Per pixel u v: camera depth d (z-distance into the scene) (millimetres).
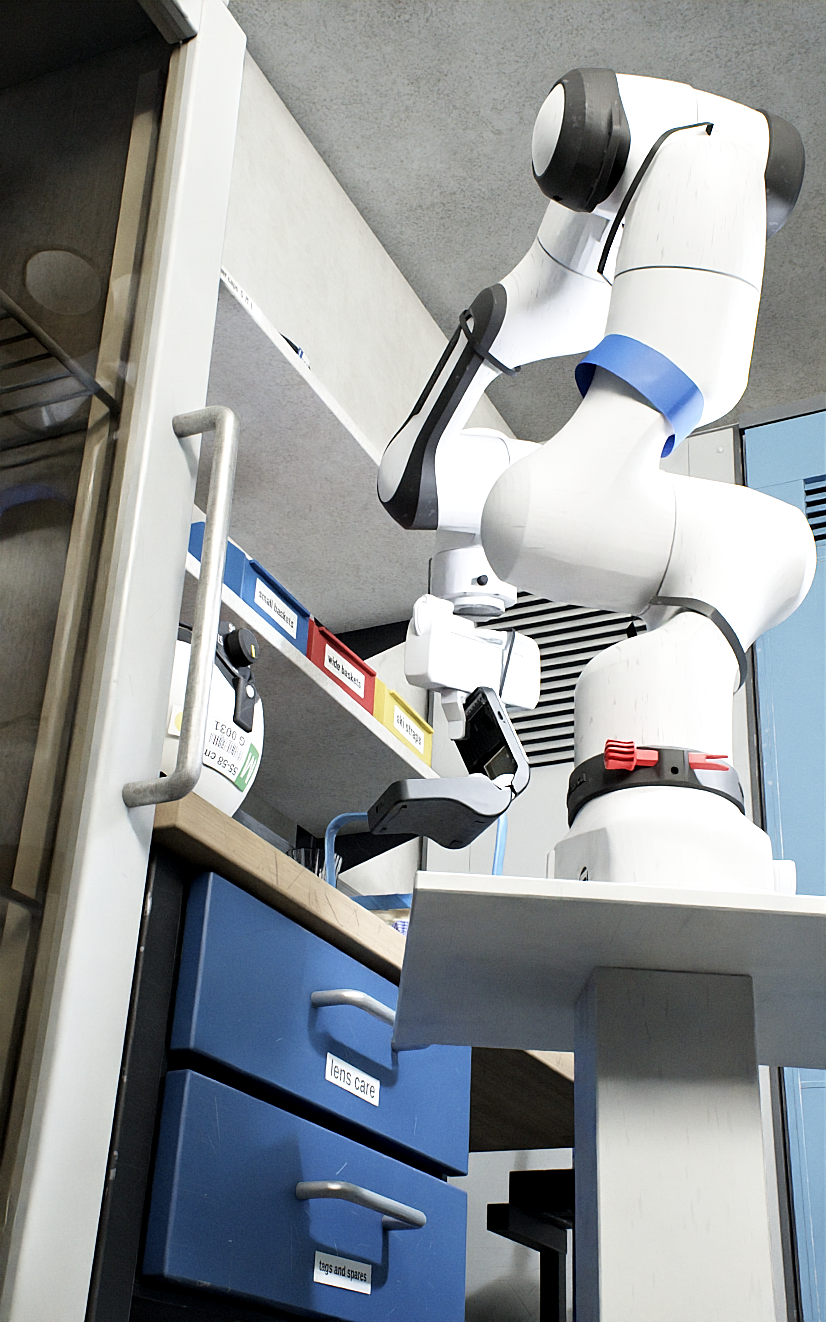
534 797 2668
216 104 1290
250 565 1798
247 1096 1171
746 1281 961
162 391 1144
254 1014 1195
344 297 2843
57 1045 931
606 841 1013
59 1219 909
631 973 1038
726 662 1163
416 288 3134
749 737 2554
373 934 1361
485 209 2941
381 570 2304
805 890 2383
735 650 1168
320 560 2286
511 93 2708
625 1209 974
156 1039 1112
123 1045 1087
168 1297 1091
